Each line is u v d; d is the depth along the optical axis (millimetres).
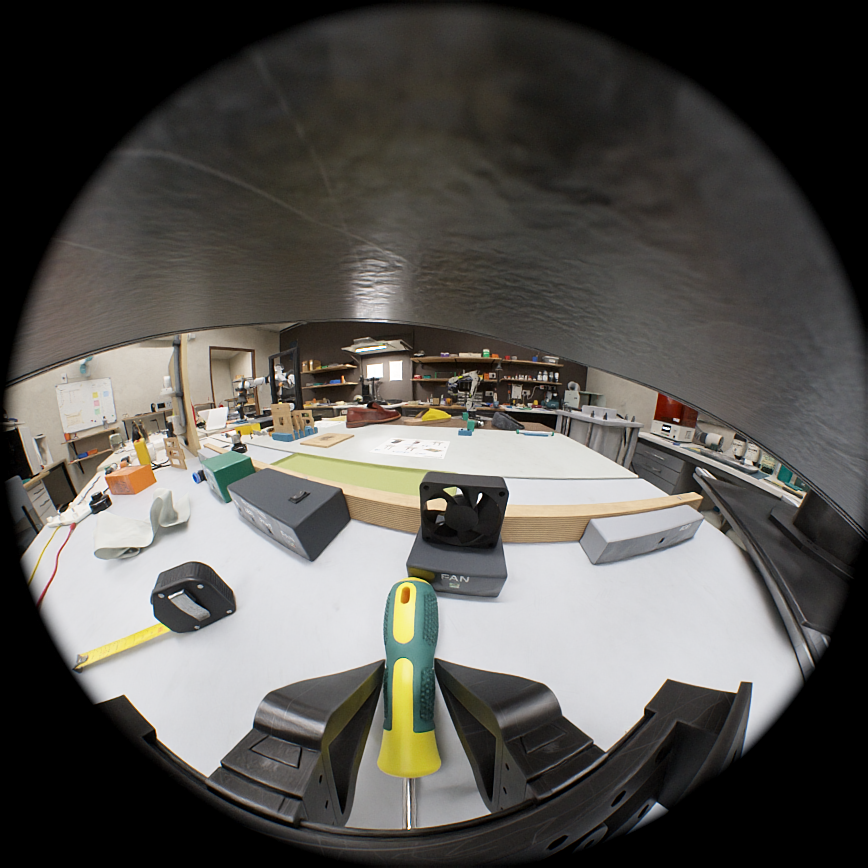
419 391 2602
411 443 487
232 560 83
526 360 2214
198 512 110
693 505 99
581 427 853
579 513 135
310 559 113
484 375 2164
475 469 329
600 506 139
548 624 71
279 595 76
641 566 86
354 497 170
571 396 1905
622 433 739
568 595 89
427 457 386
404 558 137
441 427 711
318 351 2690
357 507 174
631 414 1296
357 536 157
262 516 114
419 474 300
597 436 708
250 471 197
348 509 178
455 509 108
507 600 96
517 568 124
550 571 114
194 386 1237
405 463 352
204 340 1228
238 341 1858
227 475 156
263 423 750
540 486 259
